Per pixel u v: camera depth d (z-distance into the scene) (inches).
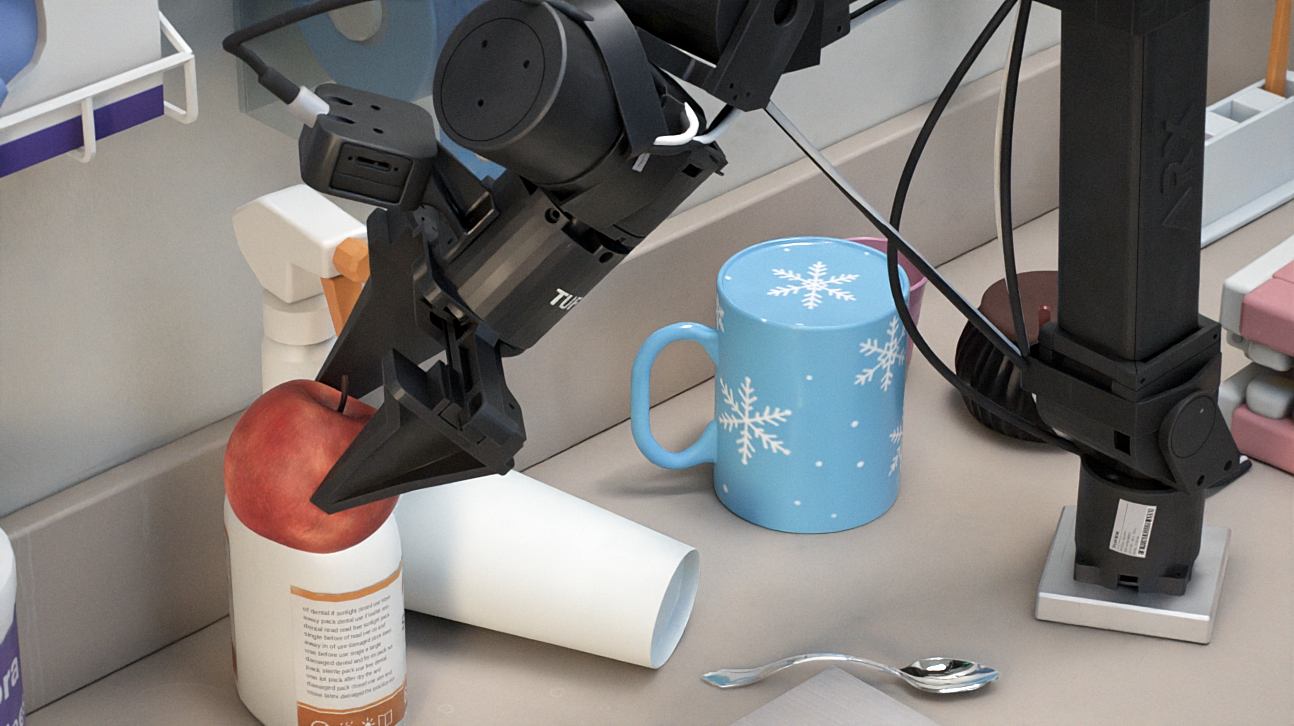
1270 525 70.86
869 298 69.37
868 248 70.89
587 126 51.36
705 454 71.14
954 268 80.09
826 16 54.10
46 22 55.66
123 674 66.18
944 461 72.90
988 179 80.18
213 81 63.48
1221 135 80.54
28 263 61.99
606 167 52.07
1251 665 66.63
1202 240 80.87
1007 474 72.47
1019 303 64.91
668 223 73.49
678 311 74.04
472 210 54.11
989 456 73.08
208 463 65.86
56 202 61.92
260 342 66.78
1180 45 61.13
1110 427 64.81
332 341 61.05
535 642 67.16
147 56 57.39
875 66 76.99
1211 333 64.95
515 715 65.12
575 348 72.12
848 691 65.61
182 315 65.08
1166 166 62.25
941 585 68.92
